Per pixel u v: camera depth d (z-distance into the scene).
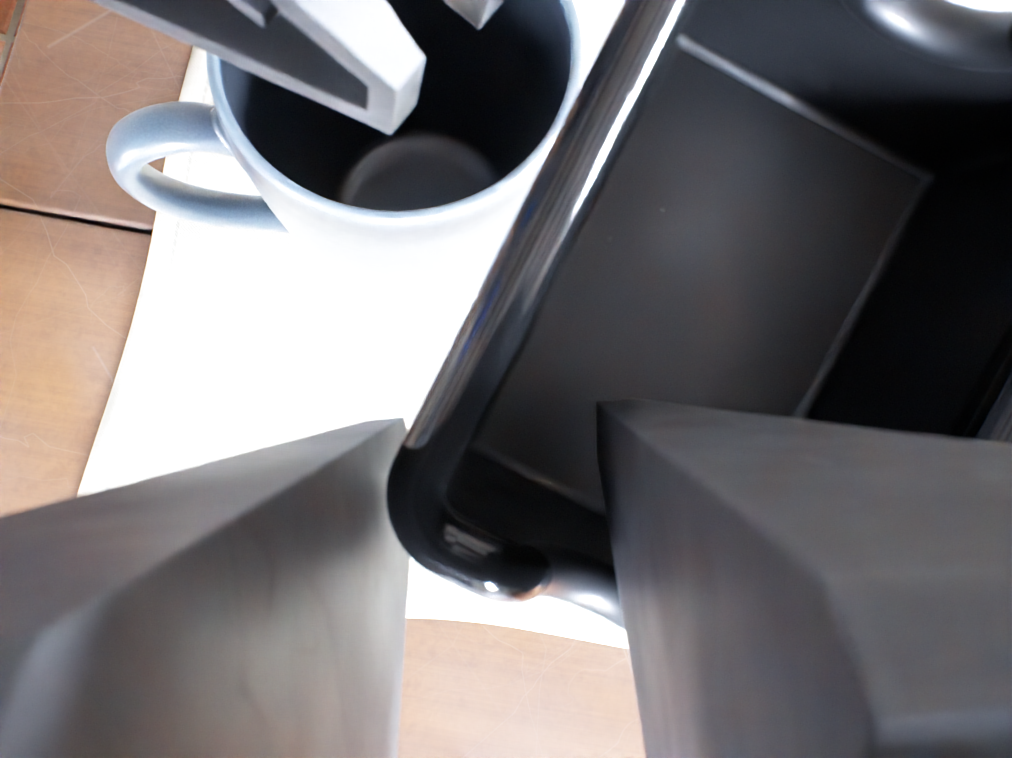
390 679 0.092
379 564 0.091
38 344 0.277
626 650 0.268
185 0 0.094
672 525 0.059
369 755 0.079
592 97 0.090
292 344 0.280
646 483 0.071
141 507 0.055
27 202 0.286
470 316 0.092
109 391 0.275
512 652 0.266
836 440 0.060
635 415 0.091
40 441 0.271
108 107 0.293
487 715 0.262
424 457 0.092
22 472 0.269
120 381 0.275
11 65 0.294
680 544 0.057
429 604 0.267
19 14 1.110
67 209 0.286
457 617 0.266
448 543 0.093
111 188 0.288
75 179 0.288
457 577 0.094
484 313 0.091
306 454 0.079
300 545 0.062
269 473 0.068
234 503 0.054
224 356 0.278
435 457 0.092
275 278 0.284
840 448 0.056
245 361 0.278
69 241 0.284
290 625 0.058
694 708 0.056
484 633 0.267
